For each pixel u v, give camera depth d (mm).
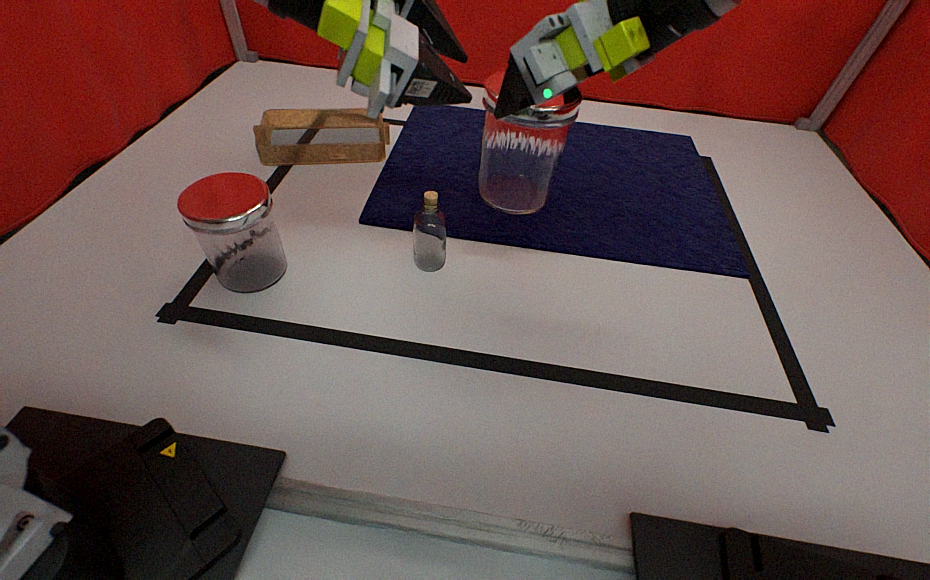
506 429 408
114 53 647
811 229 644
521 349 470
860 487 390
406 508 338
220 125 745
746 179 727
